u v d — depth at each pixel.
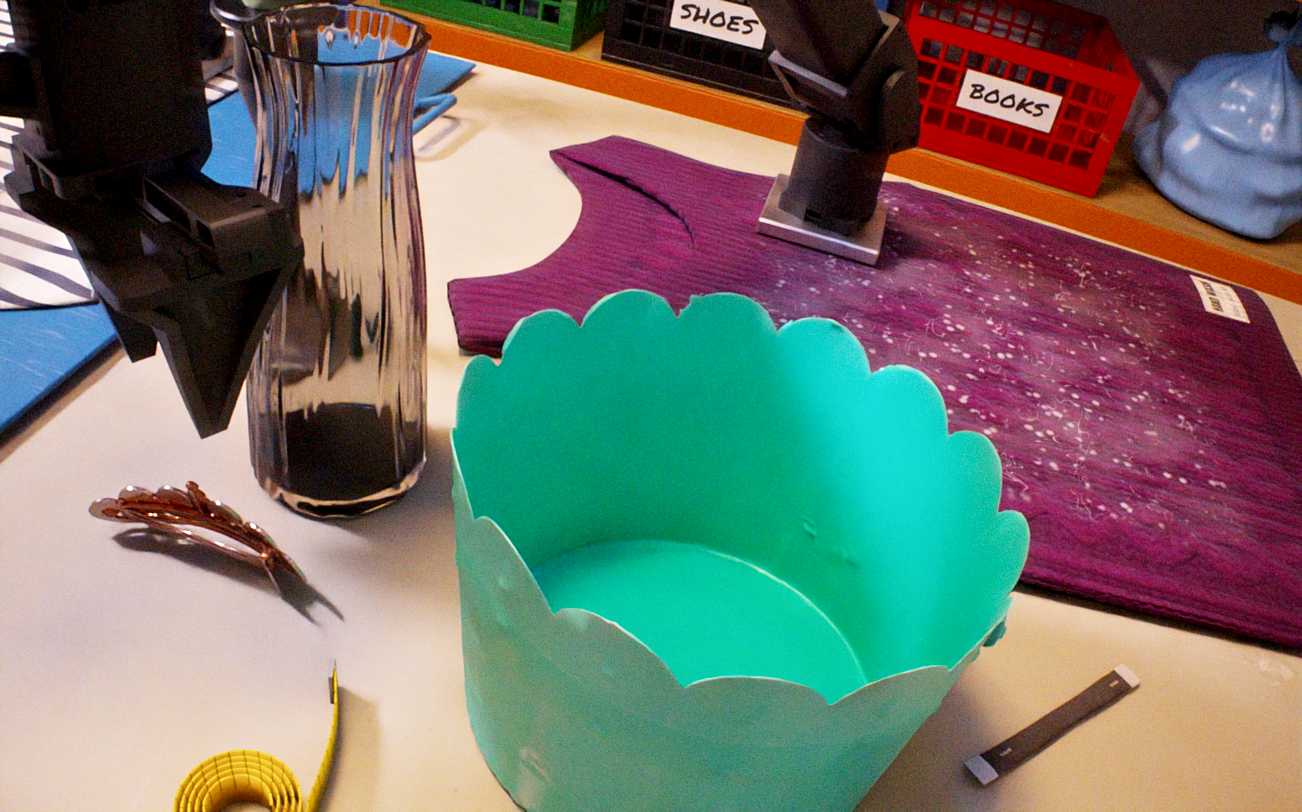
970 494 0.377
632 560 0.467
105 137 0.302
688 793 0.310
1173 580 0.503
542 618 0.292
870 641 0.435
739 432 0.449
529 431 0.407
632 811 0.324
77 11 0.282
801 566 0.464
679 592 0.455
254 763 0.338
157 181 0.307
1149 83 1.903
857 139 0.668
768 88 1.660
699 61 1.662
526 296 0.593
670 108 1.693
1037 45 1.924
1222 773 0.426
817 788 0.318
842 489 0.438
